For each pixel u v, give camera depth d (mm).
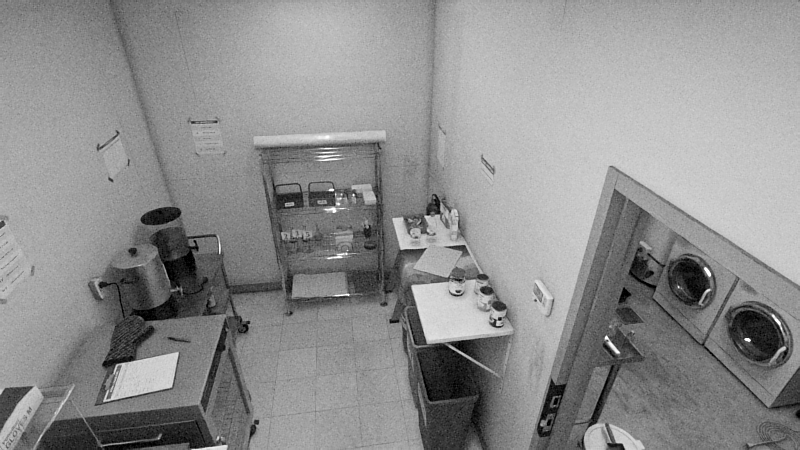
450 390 2694
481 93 2174
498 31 1890
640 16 1018
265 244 3757
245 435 2483
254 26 2862
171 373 1905
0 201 1684
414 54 3109
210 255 3102
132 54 2838
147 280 2338
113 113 2615
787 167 707
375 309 3783
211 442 1914
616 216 1206
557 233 1509
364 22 2949
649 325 3583
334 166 3472
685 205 930
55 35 2101
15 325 1711
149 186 3042
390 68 3136
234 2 2771
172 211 2747
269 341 3447
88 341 2083
